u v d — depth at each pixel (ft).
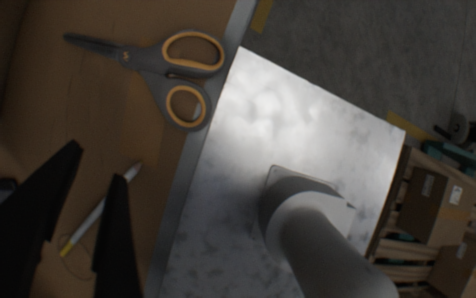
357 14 4.384
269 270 1.286
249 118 1.330
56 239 0.601
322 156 1.418
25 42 0.635
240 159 1.301
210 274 1.196
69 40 0.679
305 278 0.737
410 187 3.812
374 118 1.524
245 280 1.244
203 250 1.202
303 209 1.097
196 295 1.156
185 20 0.831
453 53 5.061
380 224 3.866
